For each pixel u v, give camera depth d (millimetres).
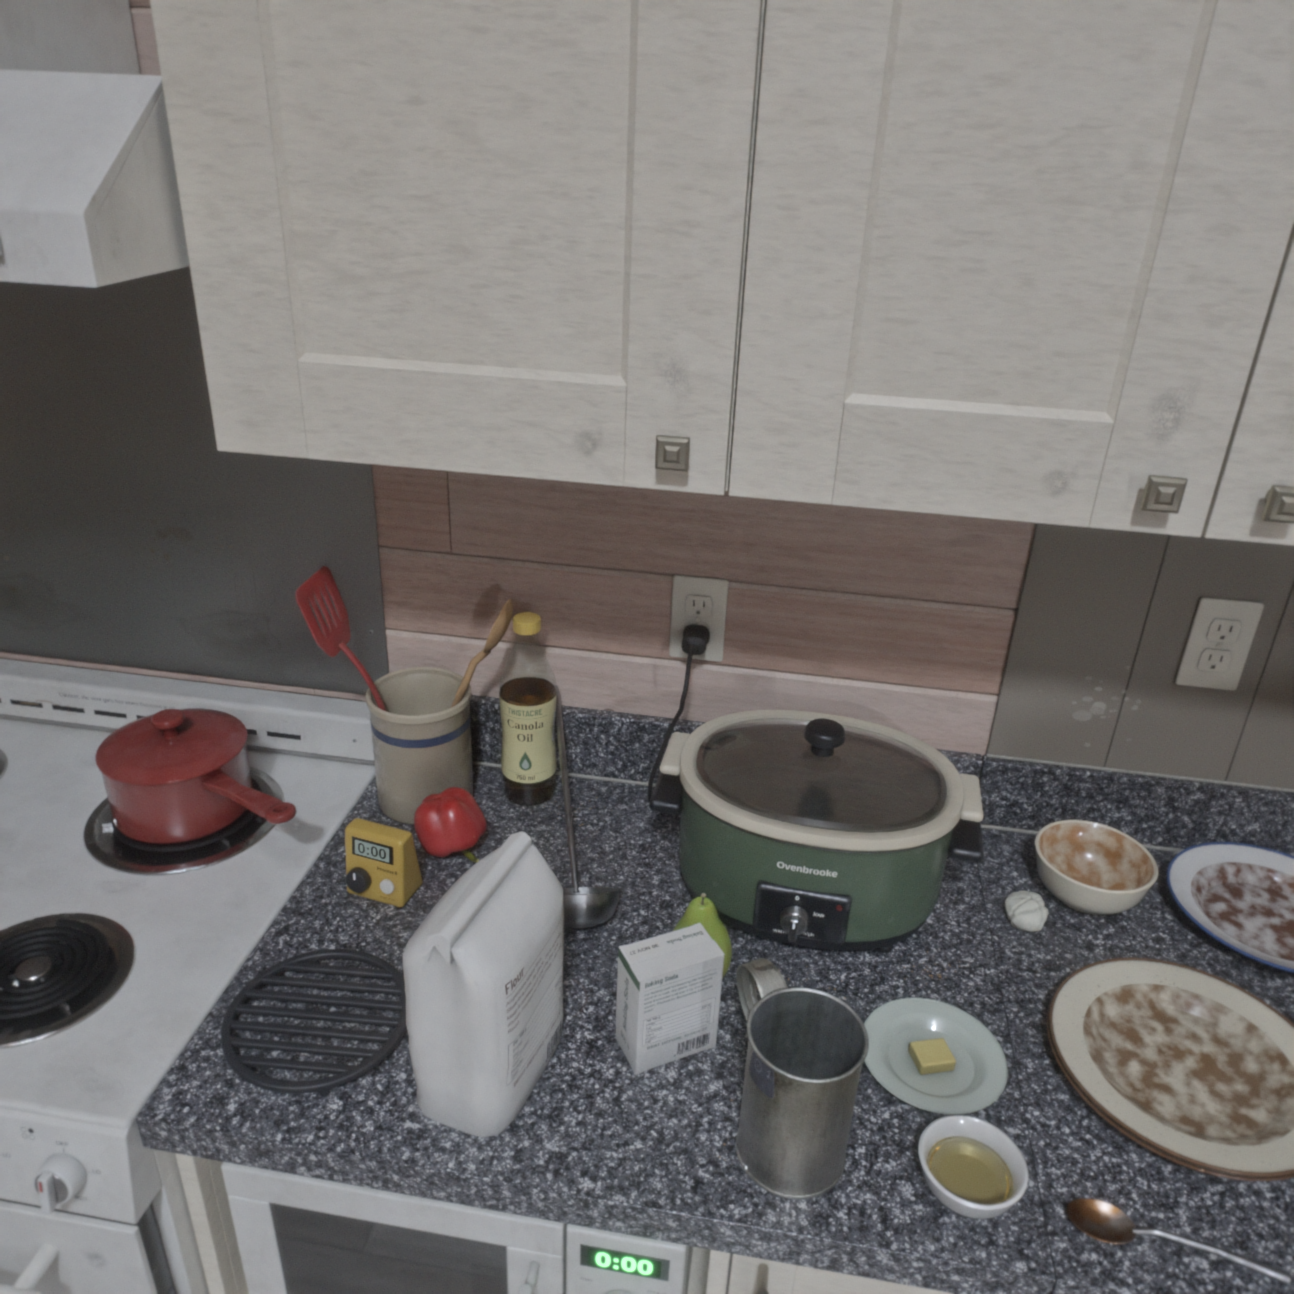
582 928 1179
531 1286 989
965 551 1241
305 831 1313
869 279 805
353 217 847
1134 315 783
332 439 928
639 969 961
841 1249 864
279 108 818
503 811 1369
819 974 1129
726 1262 952
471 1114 926
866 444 854
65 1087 964
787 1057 950
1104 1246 866
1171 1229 882
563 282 843
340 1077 966
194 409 1315
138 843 1258
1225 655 1230
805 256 798
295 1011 1034
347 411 914
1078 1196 906
